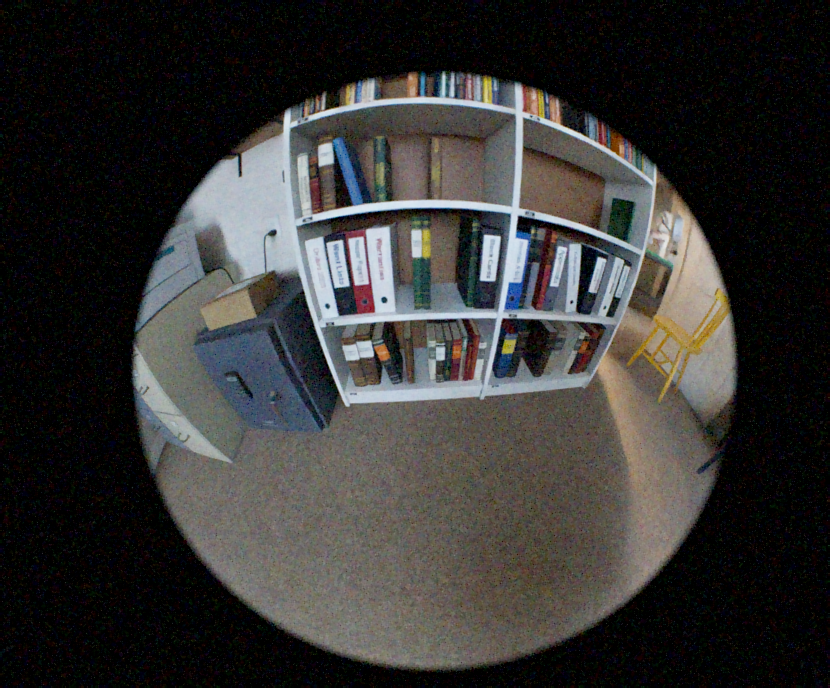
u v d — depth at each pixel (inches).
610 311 28.98
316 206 17.12
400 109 10.45
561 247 22.16
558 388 40.65
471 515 23.96
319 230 22.95
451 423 35.16
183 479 19.14
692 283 28.25
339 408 36.94
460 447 31.82
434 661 8.01
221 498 20.09
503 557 19.28
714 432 23.99
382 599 15.04
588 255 24.18
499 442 32.30
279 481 25.30
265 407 26.55
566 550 18.46
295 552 17.78
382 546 20.56
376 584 16.55
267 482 24.72
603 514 21.07
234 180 15.53
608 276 25.11
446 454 30.94
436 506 25.01
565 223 19.00
